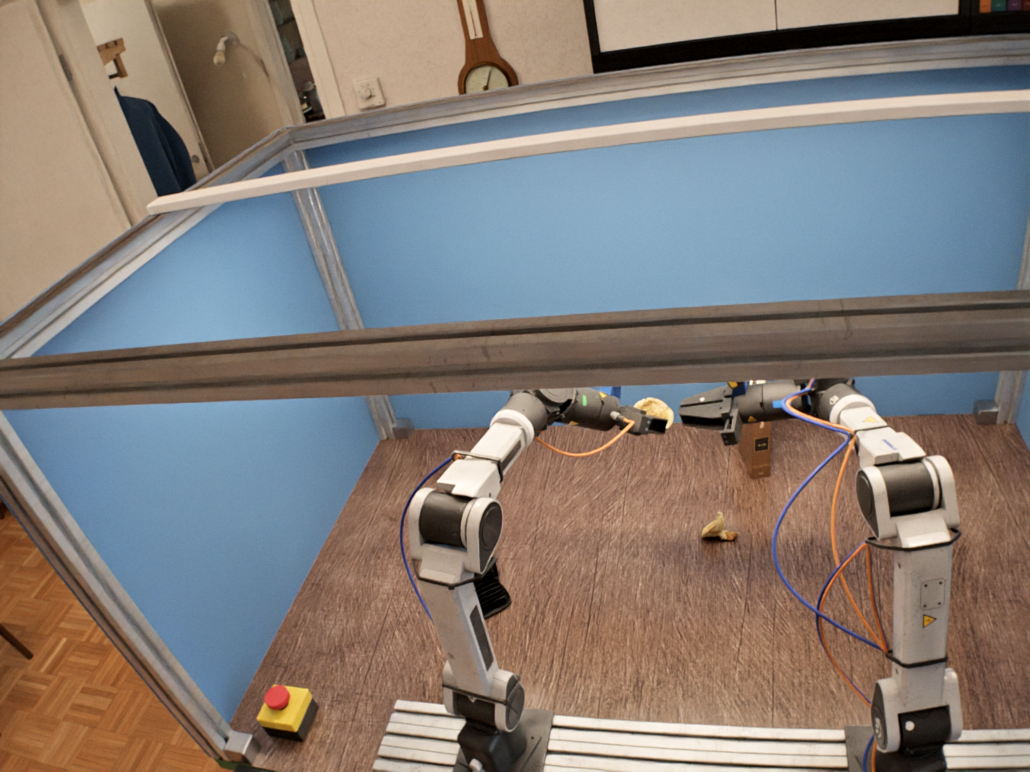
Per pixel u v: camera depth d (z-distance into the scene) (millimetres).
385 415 1734
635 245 1385
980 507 1225
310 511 1471
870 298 472
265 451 1331
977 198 1178
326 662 1258
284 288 1408
